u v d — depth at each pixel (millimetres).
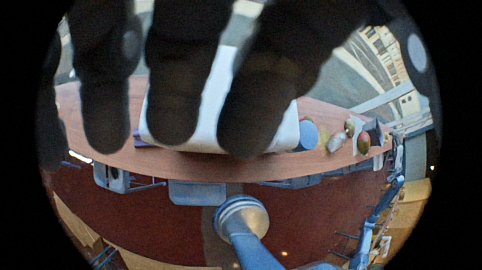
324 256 1298
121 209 902
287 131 183
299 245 1309
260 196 1411
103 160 270
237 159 399
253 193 1402
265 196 1425
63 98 204
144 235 891
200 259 980
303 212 1479
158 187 1152
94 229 526
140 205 1017
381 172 2532
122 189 480
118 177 493
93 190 793
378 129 563
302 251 1281
